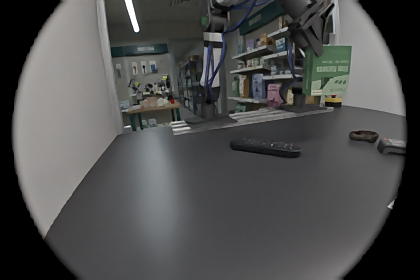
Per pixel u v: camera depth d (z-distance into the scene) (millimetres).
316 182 295
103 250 191
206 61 606
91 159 438
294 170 343
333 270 143
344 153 389
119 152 525
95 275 156
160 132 718
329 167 337
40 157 239
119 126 734
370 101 839
